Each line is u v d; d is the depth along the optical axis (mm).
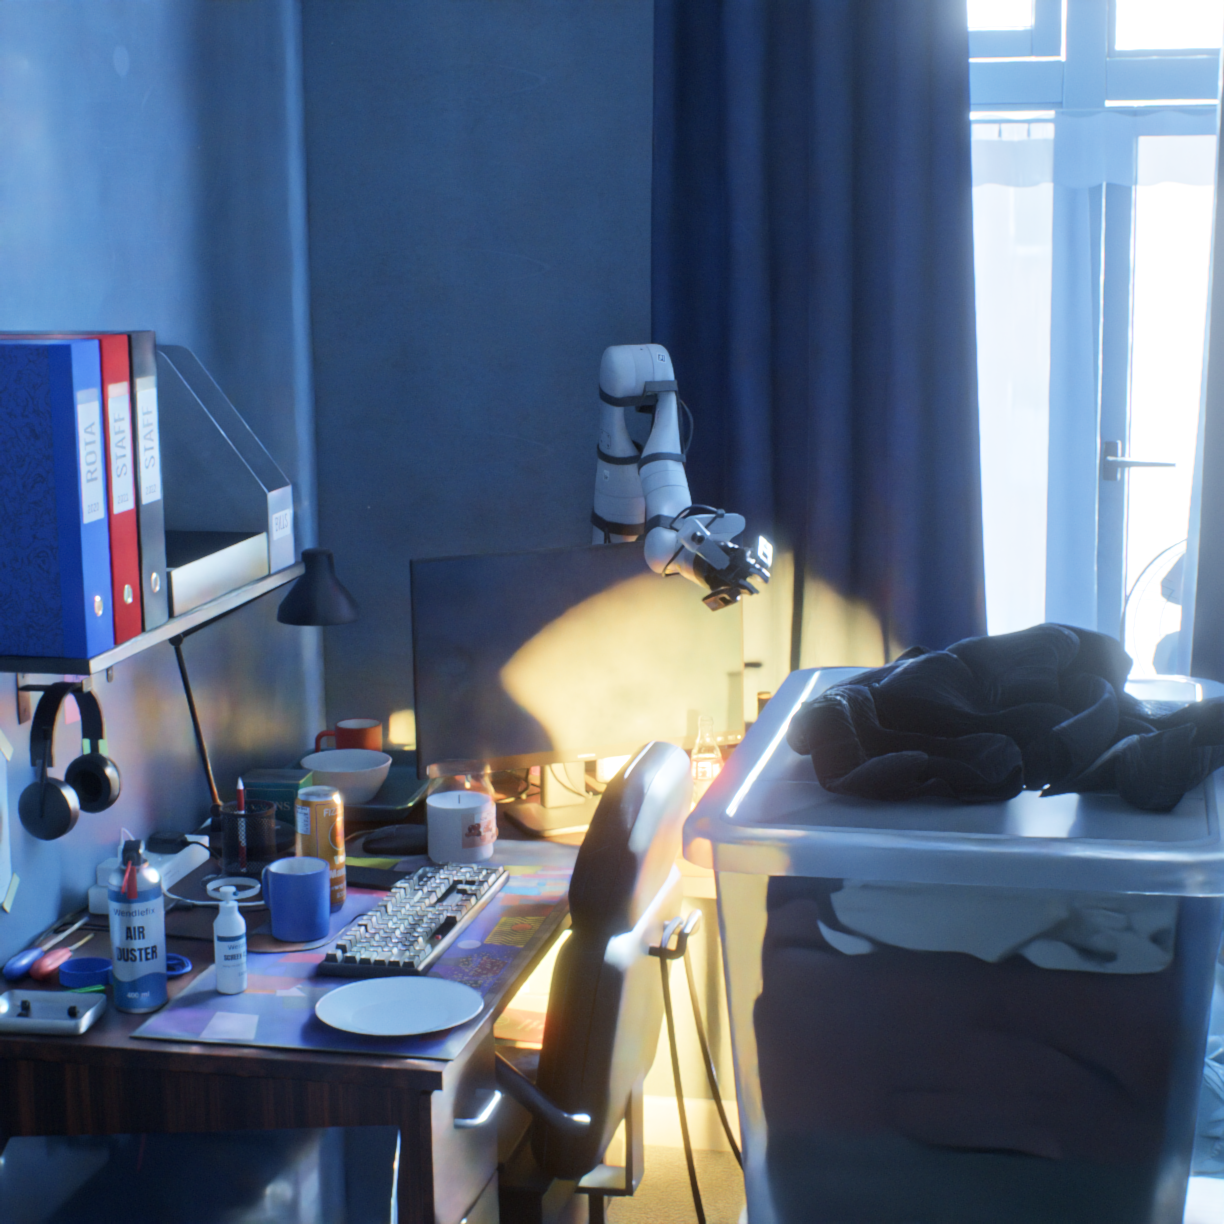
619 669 3728
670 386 3720
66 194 3204
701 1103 4267
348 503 4221
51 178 3159
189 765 3682
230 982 2922
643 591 3726
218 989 2931
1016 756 1723
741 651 3811
